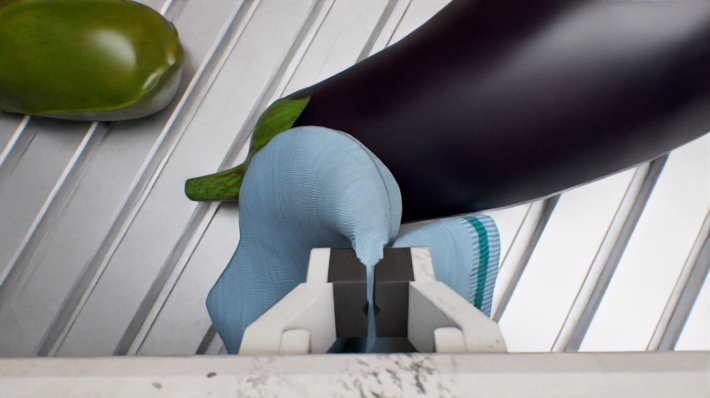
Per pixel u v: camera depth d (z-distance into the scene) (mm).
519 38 165
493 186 184
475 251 189
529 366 86
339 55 267
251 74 270
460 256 182
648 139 174
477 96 170
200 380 85
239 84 270
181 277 256
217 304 236
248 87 269
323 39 270
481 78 169
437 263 170
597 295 240
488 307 207
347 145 163
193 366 88
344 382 84
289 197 172
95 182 268
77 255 262
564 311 238
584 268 240
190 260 257
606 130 169
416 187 187
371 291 127
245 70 271
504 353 89
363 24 269
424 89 177
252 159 197
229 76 271
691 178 242
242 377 85
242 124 266
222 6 278
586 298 249
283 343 102
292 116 195
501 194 187
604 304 237
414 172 183
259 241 212
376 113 183
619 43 157
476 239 190
